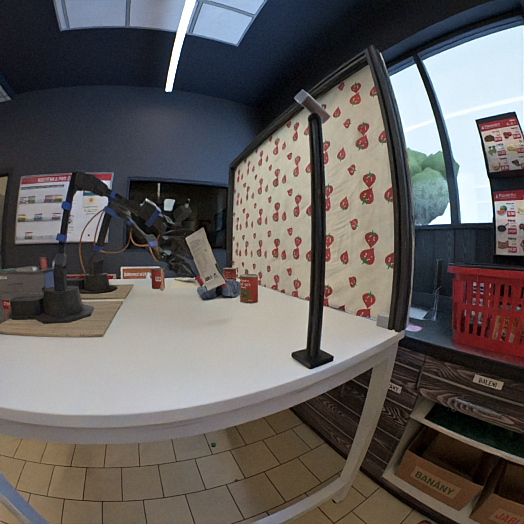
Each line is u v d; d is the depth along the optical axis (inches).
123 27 34.94
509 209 19.22
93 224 68.26
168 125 79.18
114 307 24.84
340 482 20.81
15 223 49.97
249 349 17.11
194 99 82.99
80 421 6.51
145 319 22.74
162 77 67.40
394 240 19.83
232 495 24.19
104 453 26.77
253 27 46.03
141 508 17.20
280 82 77.42
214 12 38.15
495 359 12.47
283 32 48.15
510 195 18.91
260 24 44.67
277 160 43.90
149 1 27.98
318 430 38.53
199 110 84.85
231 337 19.58
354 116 24.53
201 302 32.91
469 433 13.66
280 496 24.21
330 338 19.22
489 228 23.98
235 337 19.62
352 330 20.98
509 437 9.17
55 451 20.70
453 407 16.18
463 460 16.96
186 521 17.06
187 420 9.71
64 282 18.43
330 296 31.16
